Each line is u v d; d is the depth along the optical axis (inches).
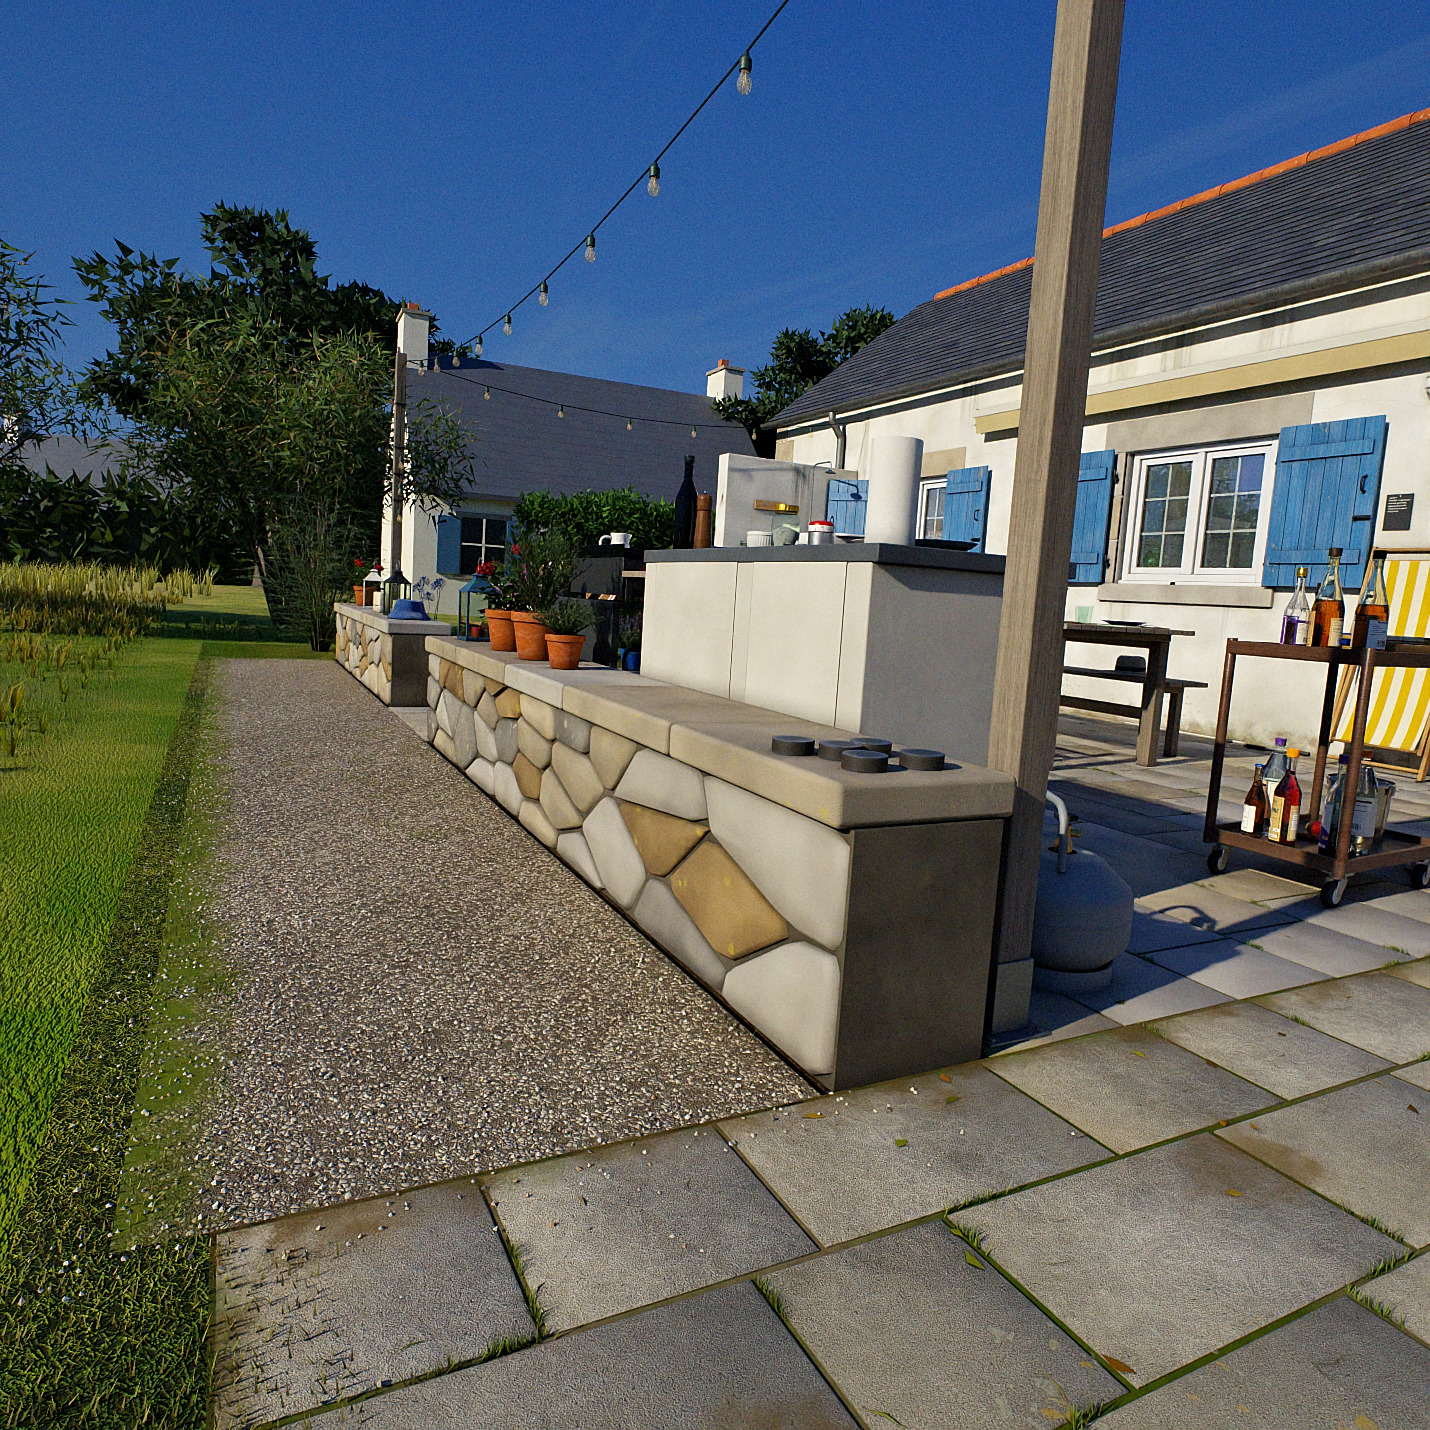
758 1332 39.19
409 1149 50.25
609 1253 43.33
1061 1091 60.74
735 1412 35.24
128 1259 40.70
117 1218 43.42
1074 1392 37.09
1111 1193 50.21
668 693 100.01
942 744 83.73
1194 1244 46.44
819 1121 55.49
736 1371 37.13
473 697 142.42
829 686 83.09
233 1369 35.68
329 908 85.44
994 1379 37.50
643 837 84.34
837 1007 58.47
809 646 85.97
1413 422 214.34
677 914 78.14
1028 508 65.03
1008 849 66.56
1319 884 114.57
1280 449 238.60
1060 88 62.62
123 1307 38.30
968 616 83.25
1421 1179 53.17
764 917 65.20
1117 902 75.59
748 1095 57.91
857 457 404.81
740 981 68.01
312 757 153.70
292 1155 49.07
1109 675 219.08
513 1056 60.86
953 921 61.63
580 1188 47.90
